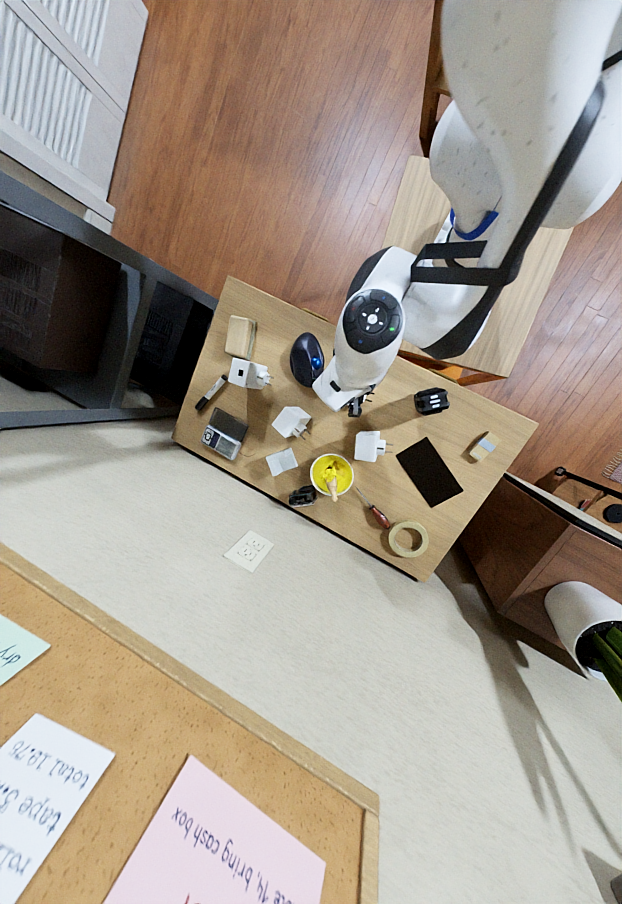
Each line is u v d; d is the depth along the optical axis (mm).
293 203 1437
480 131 220
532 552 706
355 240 1407
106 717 286
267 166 1433
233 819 261
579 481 1215
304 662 444
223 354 792
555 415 1357
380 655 521
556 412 1354
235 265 1554
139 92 1501
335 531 815
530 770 451
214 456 856
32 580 362
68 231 526
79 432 725
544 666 718
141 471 695
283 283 1517
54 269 593
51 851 211
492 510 975
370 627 572
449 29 190
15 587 351
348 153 1348
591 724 606
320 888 249
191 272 1614
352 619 569
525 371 1351
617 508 1071
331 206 1403
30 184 1311
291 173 1415
